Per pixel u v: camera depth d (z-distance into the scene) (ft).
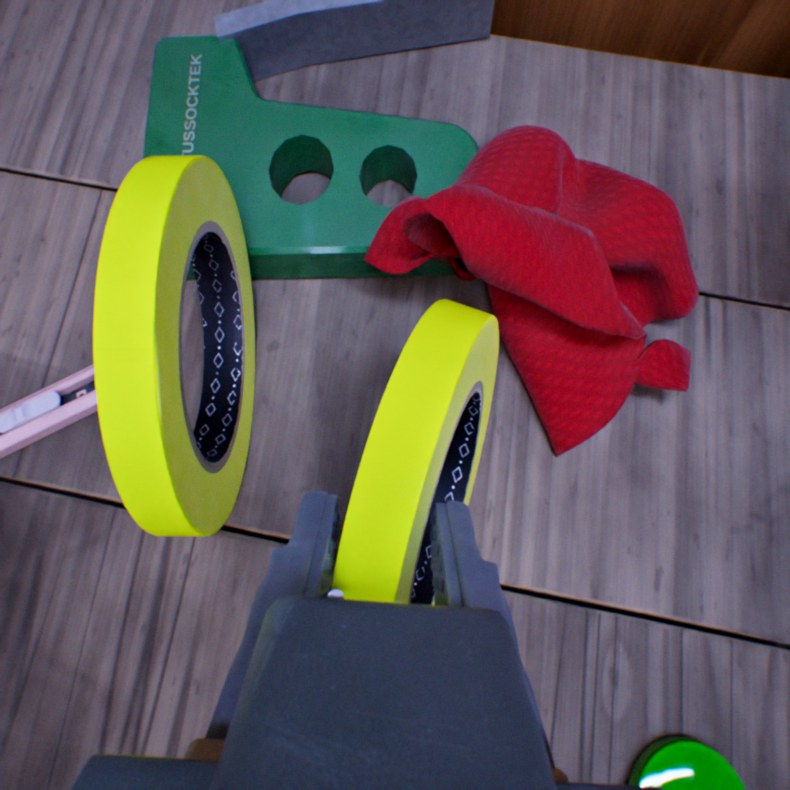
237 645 0.885
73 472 0.955
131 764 0.258
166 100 1.025
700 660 0.870
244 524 0.930
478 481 0.942
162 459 0.614
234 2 1.202
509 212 0.820
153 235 0.606
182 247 0.664
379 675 0.205
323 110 1.013
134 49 1.175
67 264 1.052
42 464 0.959
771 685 0.860
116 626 0.894
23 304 1.033
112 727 0.858
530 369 0.933
